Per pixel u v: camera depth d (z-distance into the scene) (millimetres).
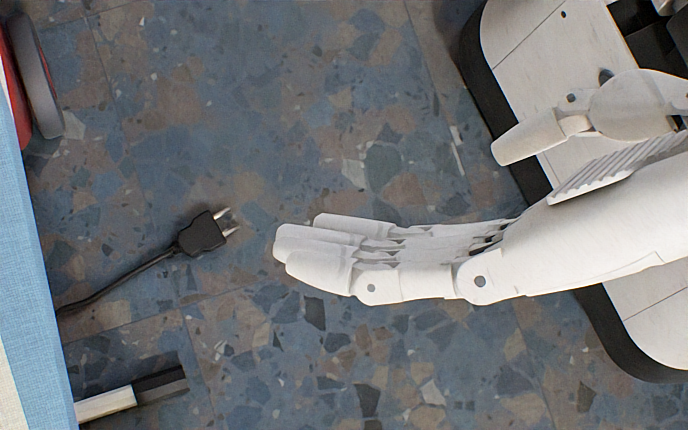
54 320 731
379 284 560
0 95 741
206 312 1610
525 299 1626
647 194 525
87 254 1614
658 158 536
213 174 1634
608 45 1376
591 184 531
